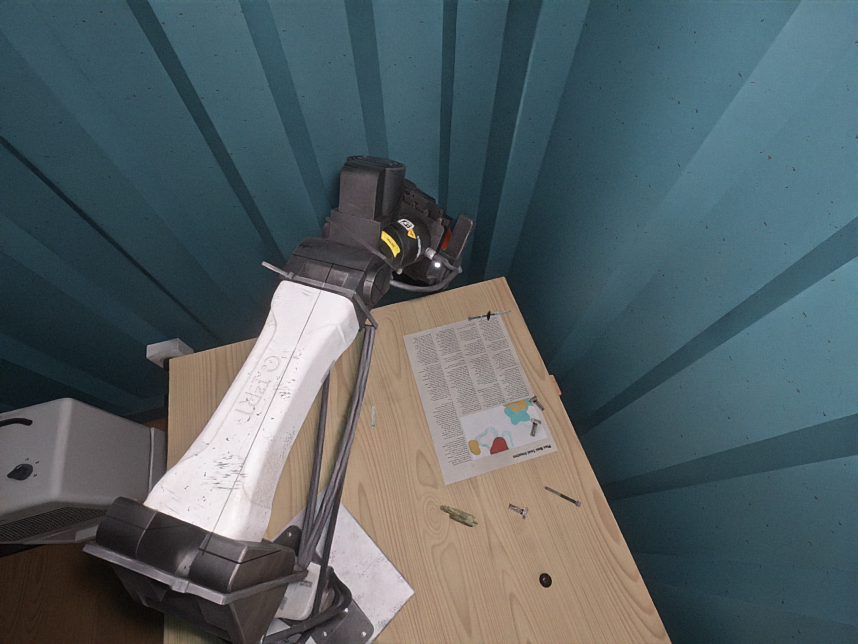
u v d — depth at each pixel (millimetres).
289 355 294
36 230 752
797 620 446
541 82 660
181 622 600
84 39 535
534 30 589
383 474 696
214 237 885
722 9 361
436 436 726
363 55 634
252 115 645
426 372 784
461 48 682
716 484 565
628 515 831
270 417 272
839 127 329
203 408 754
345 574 616
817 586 436
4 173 651
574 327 781
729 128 392
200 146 702
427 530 655
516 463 703
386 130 736
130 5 516
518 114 704
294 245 924
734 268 454
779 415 406
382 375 782
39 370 1068
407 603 609
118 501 240
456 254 491
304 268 339
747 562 544
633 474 704
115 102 608
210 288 970
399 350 807
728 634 565
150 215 751
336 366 792
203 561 225
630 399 670
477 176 947
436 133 771
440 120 750
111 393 1298
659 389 578
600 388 813
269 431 269
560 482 687
